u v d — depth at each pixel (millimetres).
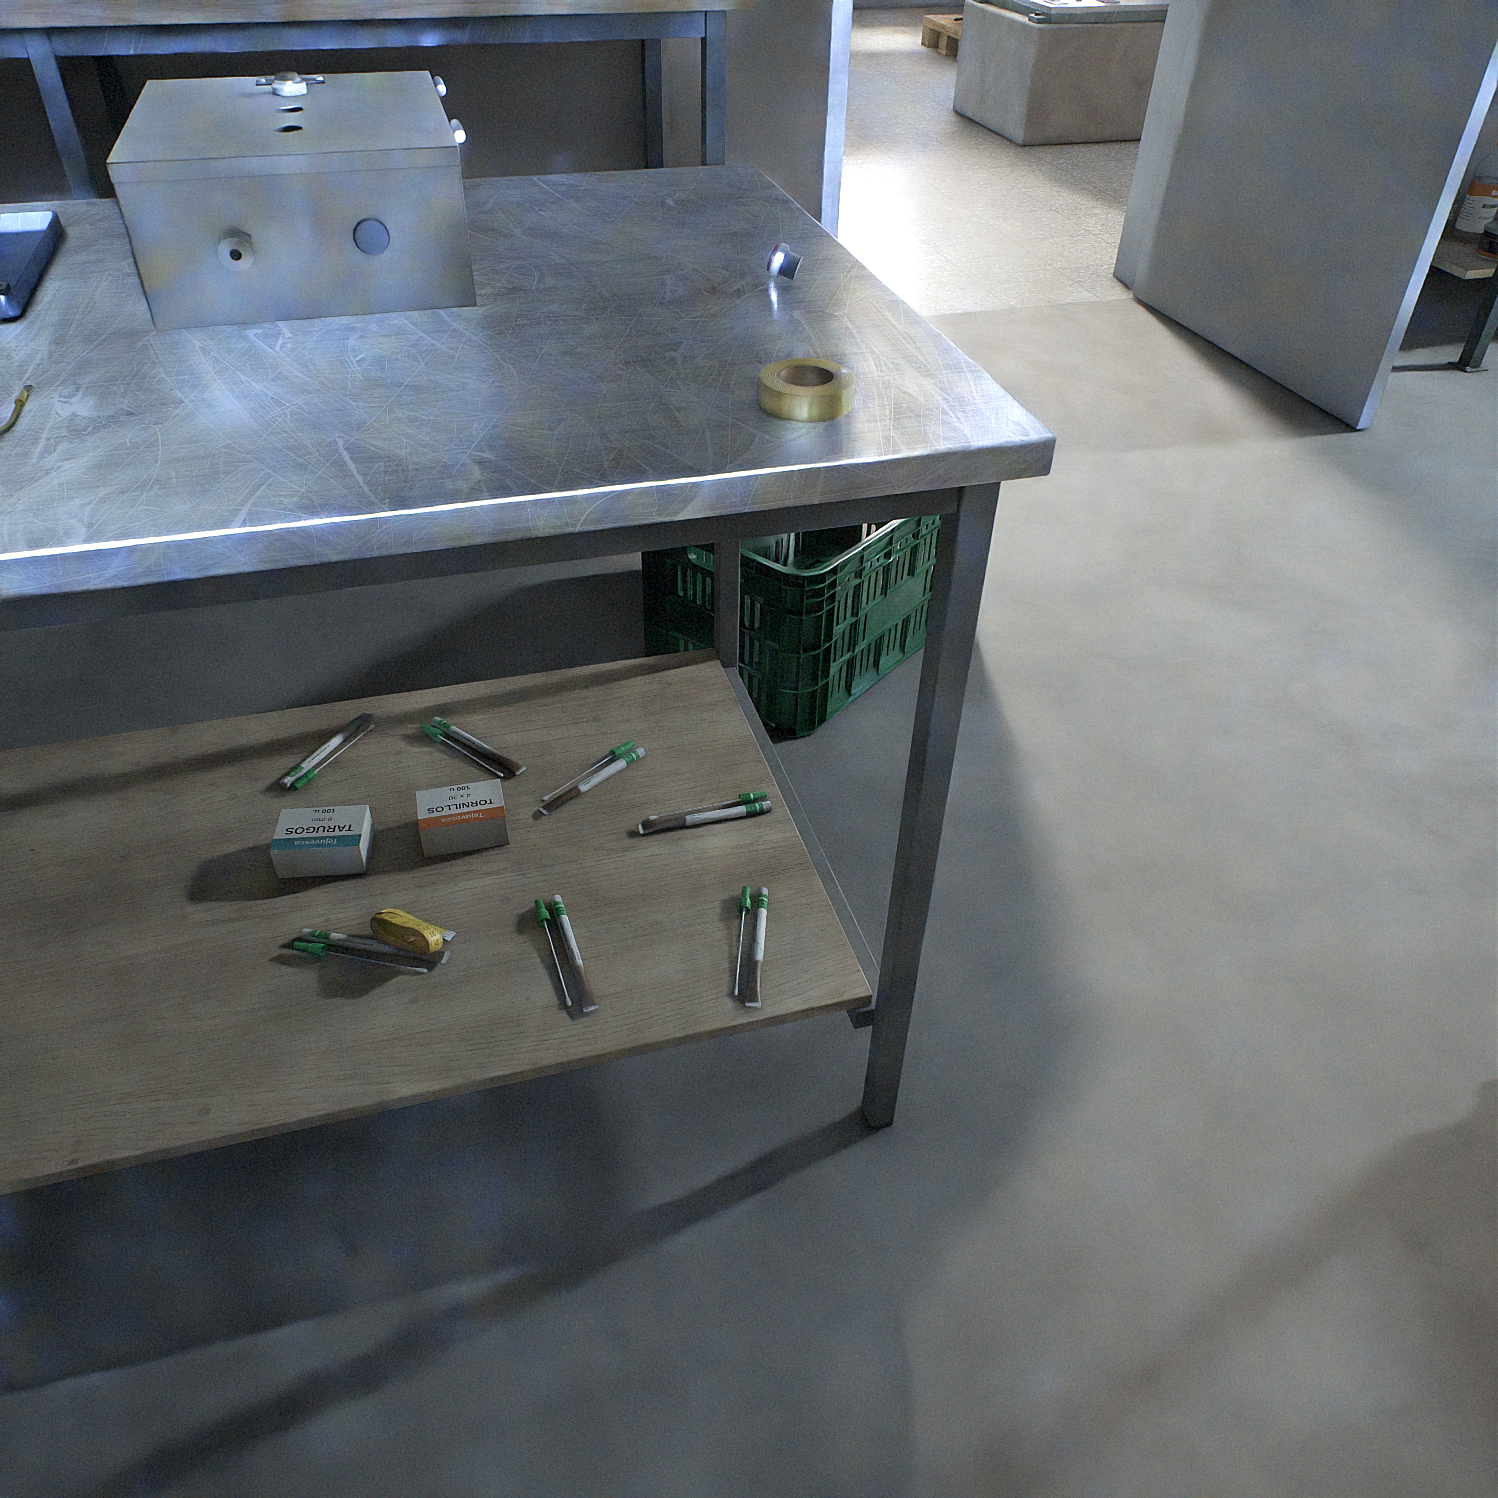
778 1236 1259
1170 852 1720
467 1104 1378
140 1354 1156
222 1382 1137
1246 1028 1478
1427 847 1736
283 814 1394
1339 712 1985
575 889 1370
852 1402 1132
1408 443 2803
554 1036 1210
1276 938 1594
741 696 1691
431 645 2097
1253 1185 1313
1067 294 3578
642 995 1253
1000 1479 1082
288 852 1352
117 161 862
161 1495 1062
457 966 1279
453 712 1623
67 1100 1144
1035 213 4241
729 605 1680
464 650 2087
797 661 1834
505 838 1419
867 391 866
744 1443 1102
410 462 766
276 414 820
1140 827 1760
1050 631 2161
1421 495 2598
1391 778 1855
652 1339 1174
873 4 7889
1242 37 2961
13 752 1544
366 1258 1234
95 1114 1133
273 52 2618
